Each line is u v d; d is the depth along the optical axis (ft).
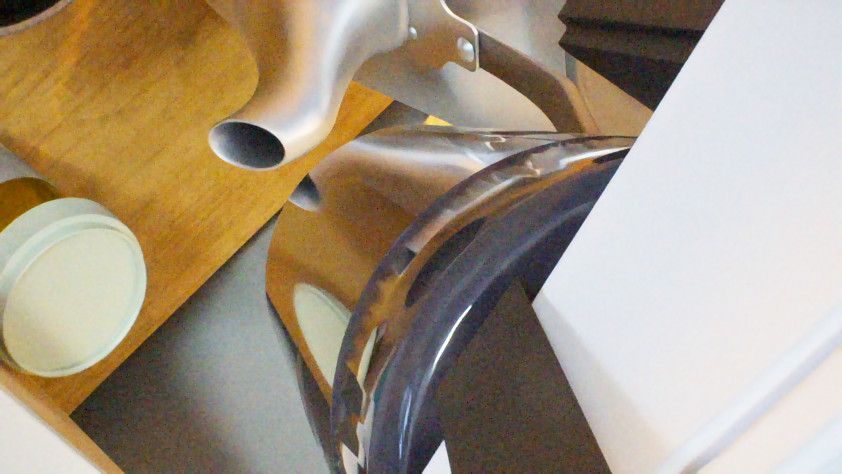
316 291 0.570
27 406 1.146
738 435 0.166
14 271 1.257
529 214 0.385
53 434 1.125
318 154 1.835
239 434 1.767
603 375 0.196
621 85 0.467
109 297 1.341
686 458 0.169
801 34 0.201
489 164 0.470
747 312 0.172
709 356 0.174
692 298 0.186
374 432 0.386
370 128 1.972
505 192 0.412
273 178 1.804
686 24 0.363
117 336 1.359
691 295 0.187
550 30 1.251
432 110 1.386
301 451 1.729
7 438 1.094
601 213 0.228
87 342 1.347
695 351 0.178
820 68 0.191
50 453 1.129
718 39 0.225
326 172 0.786
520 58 1.194
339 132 1.841
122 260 1.332
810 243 0.168
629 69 0.426
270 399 1.782
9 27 1.055
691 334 0.181
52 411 1.333
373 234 0.510
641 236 0.210
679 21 0.369
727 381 0.167
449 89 1.319
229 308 1.876
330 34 1.201
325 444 0.495
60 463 1.140
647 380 0.184
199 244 1.773
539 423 0.188
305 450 1.728
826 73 0.188
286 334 0.676
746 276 0.177
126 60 1.588
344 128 1.844
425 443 0.382
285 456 1.732
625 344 0.195
